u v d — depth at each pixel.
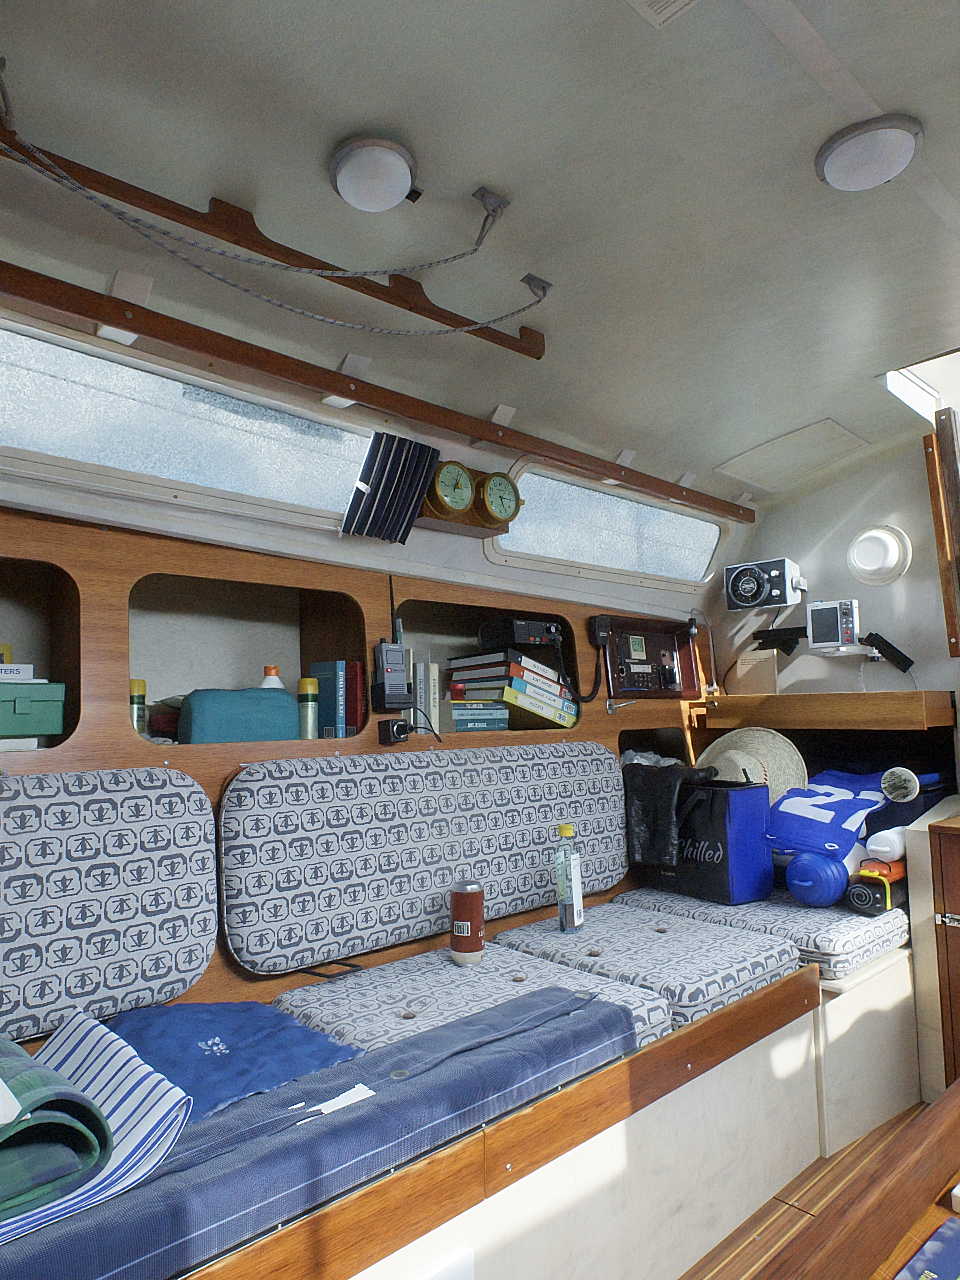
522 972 1.500
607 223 1.270
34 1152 0.809
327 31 0.894
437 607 2.339
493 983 1.424
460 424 1.672
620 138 1.091
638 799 2.097
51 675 1.582
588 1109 1.153
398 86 0.975
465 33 0.911
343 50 0.919
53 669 1.574
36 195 1.026
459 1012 1.288
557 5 0.883
